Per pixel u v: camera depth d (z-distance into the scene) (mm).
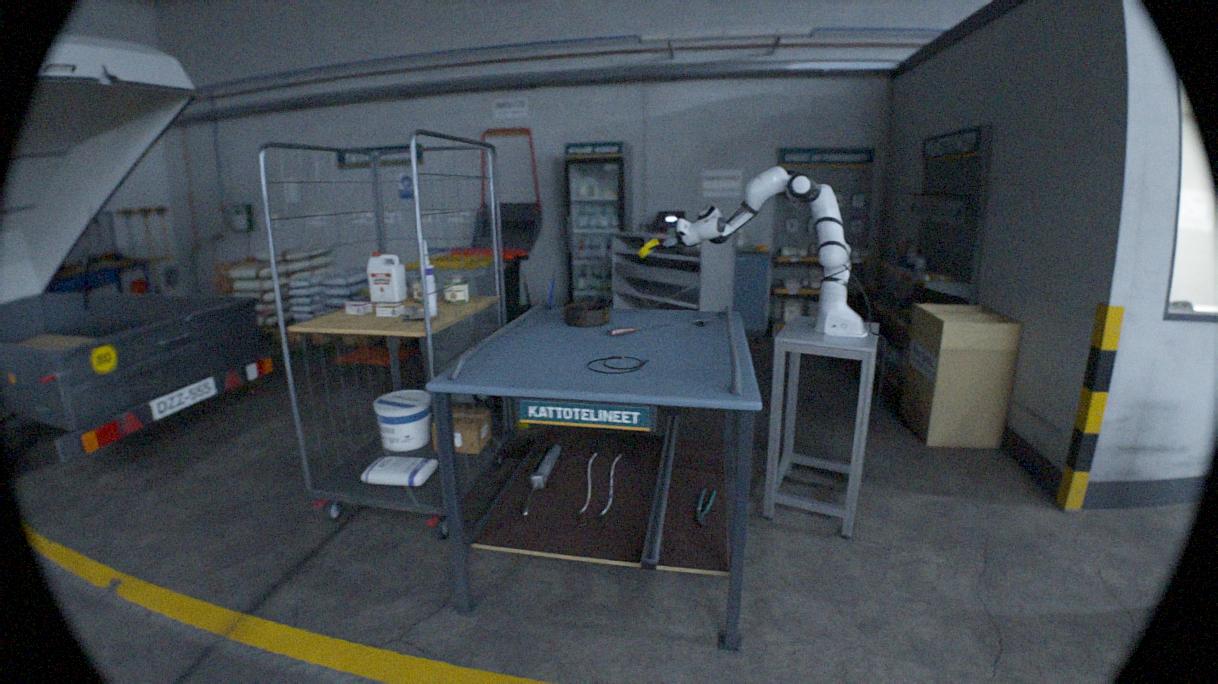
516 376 1746
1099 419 2210
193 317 2911
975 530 2266
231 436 3328
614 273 4500
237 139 6604
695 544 1904
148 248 6734
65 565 1929
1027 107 2744
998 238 3122
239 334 3278
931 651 1642
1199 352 2042
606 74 5355
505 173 6047
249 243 6918
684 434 3342
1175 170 1911
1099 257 2175
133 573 1975
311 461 3027
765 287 5288
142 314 3629
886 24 4980
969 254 3426
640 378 1708
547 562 2187
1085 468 2270
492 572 2126
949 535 2249
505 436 2898
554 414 1625
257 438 3309
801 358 4817
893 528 2332
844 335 2252
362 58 6048
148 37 6368
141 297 3590
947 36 3721
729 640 1722
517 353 1999
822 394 3955
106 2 5583
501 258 2752
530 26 5627
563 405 1613
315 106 6294
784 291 5405
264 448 3174
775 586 2014
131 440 3210
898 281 4968
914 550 2170
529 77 5502
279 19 6126
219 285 6202
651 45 5450
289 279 5903
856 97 5195
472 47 5790
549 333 2279
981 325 2879
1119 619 1607
